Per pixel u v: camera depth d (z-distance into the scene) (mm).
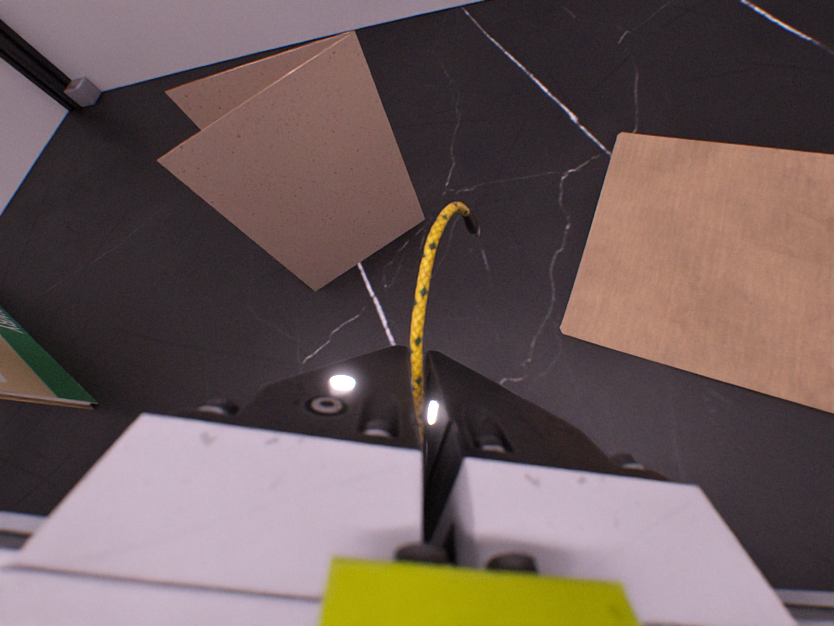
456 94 326
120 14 418
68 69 494
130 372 294
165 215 365
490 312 235
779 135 233
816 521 157
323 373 81
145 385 284
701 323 200
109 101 507
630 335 206
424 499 81
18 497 273
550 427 75
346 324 259
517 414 79
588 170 259
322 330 262
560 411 202
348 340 254
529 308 230
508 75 319
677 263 216
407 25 390
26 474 280
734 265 207
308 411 62
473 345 230
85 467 268
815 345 182
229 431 50
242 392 259
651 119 263
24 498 271
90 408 285
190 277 319
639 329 207
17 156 473
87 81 504
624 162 252
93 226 391
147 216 372
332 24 410
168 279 326
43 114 500
